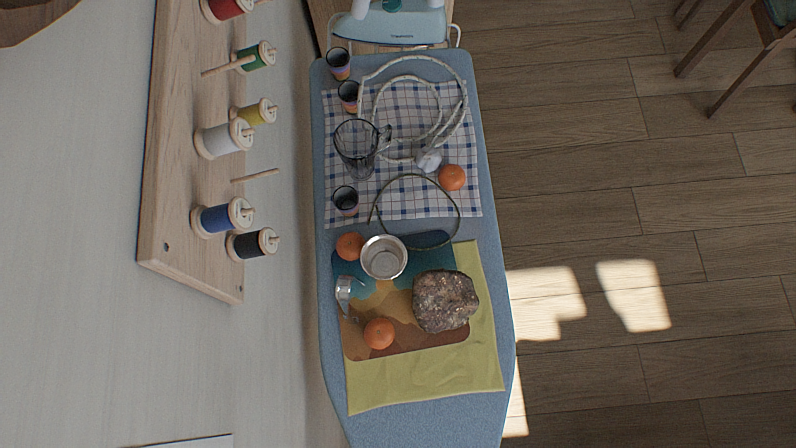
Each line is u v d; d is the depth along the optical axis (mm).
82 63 305
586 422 1608
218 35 526
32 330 244
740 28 2085
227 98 537
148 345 353
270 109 529
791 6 1557
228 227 405
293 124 993
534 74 2020
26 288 242
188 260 399
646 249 1788
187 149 417
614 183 1869
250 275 612
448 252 898
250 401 569
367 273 809
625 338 1690
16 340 233
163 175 368
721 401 1626
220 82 519
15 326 234
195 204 424
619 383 1646
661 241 1798
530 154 1909
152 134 374
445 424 812
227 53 552
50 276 260
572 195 1855
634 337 1691
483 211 926
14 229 238
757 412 1615
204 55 478
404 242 904
